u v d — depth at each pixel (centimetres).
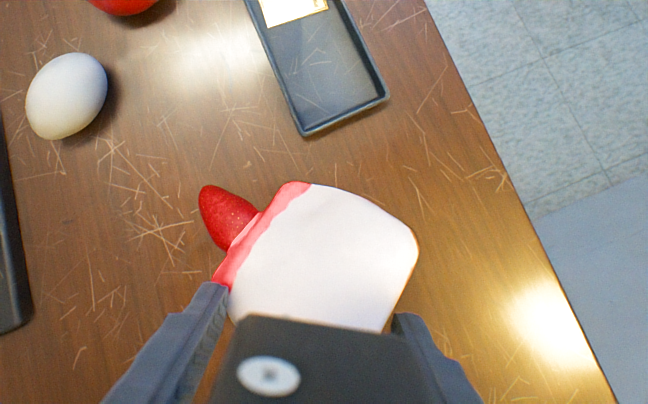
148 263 37.9
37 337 36.4
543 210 106.4
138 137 41.0
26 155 40.6
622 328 57.5
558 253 82.7
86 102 37.2
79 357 35.9
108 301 37.1
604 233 83.6
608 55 117.3
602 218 89.9
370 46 43.2
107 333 36.4
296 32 43.3
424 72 42.4
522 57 117.4
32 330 36.5
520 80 115.6
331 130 40.9
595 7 121.2
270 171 39.9
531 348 35.7
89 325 36.6
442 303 36.7
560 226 93.5
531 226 38.4
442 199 39.1
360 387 5.9
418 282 37.2
